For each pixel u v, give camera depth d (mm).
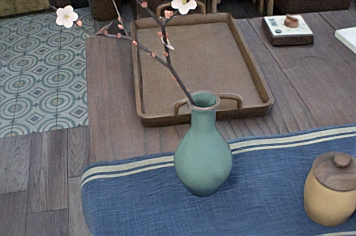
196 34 915
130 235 538
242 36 865
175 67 819
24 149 1739
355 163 512
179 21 943
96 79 807
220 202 576
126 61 852
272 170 618
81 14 2674
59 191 1563
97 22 2578
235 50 862
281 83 782
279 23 905
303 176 607
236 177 610
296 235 530
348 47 877
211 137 524
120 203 579
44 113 1918
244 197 582
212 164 531
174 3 369
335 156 504
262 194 584
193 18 944
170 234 539
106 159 645
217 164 533
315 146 652
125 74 817
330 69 815
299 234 530
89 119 718
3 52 2355
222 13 946
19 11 2676
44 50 2348
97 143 673
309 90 764
